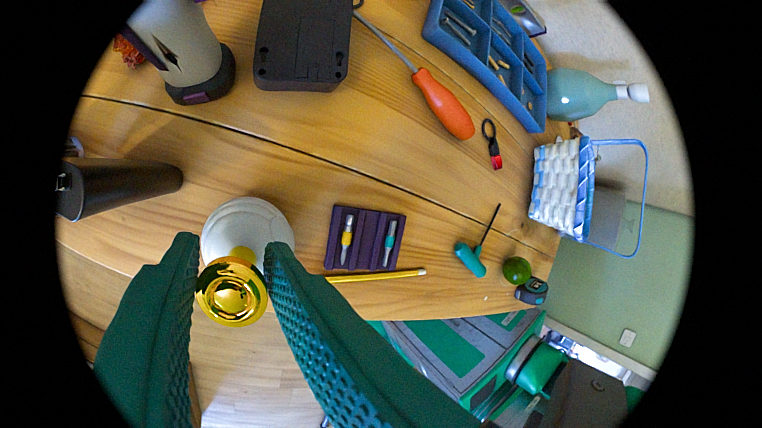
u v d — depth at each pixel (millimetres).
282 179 179
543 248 455
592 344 717
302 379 1087
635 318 538
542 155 317
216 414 855
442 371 510
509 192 328
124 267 118
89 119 68
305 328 58
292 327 66
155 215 131
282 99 162
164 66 69
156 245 134
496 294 379
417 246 259
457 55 213
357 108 193
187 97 109
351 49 175
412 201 242
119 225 111
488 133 279
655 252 516
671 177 311
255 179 168
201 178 146
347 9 125
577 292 921
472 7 213
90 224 90
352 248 213
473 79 248
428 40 202
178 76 85
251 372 935
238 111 148
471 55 203
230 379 882
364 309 245
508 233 350
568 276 1003
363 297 241
